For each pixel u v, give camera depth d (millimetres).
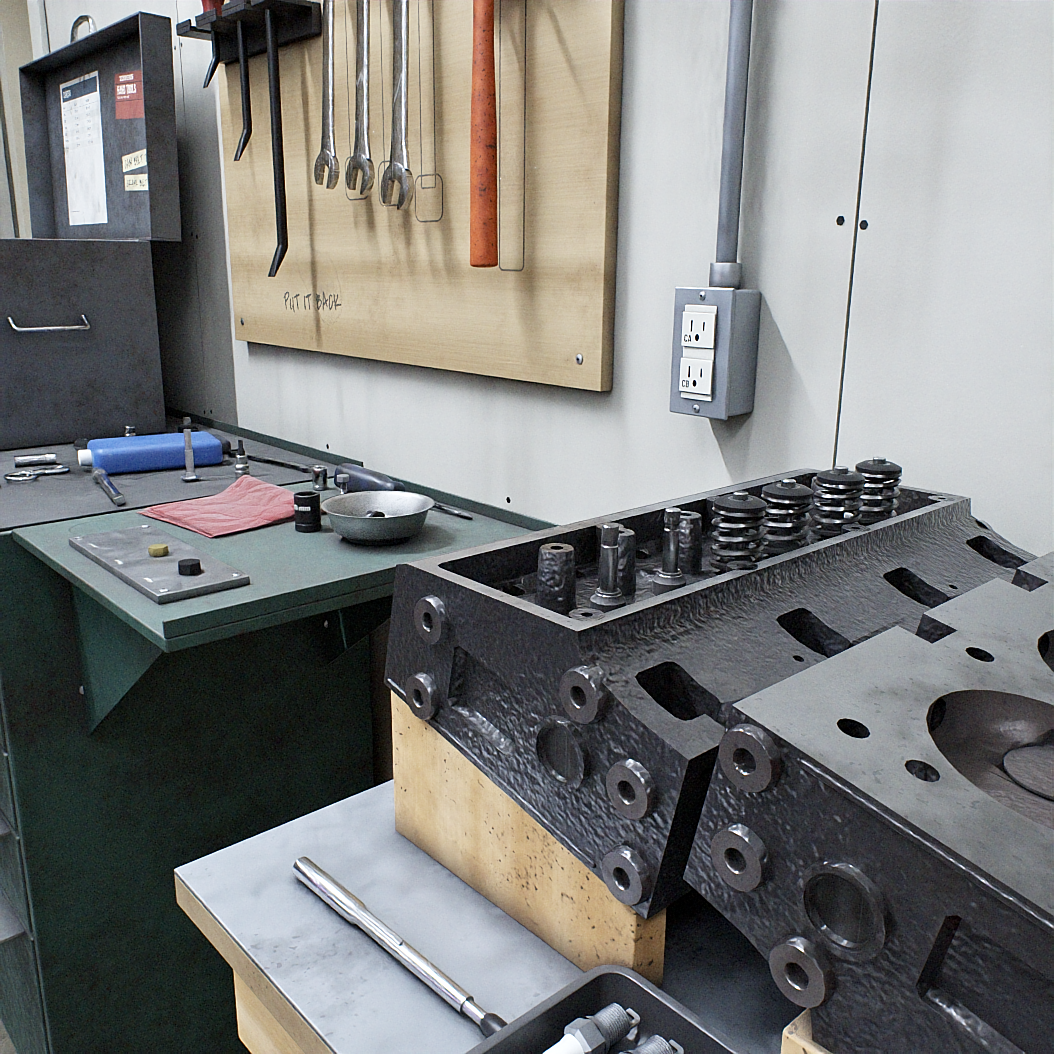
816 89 761
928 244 715
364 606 1196
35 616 1034
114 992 1183
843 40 738
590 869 442
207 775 1210
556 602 510
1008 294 679
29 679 1042
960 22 673
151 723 1146
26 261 1366
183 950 1236
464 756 503
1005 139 664
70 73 1754
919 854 315
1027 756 395
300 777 1305
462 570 526
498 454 1126
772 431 842
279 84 1250
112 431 1492
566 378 993
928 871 314
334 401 1380
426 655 514
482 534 991
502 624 461
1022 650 440
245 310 1494
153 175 1458
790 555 534
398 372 1250
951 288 708
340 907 491
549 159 961
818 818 343
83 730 1093
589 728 426
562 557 505
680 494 932
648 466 956
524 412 1080
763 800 360
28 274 1371
